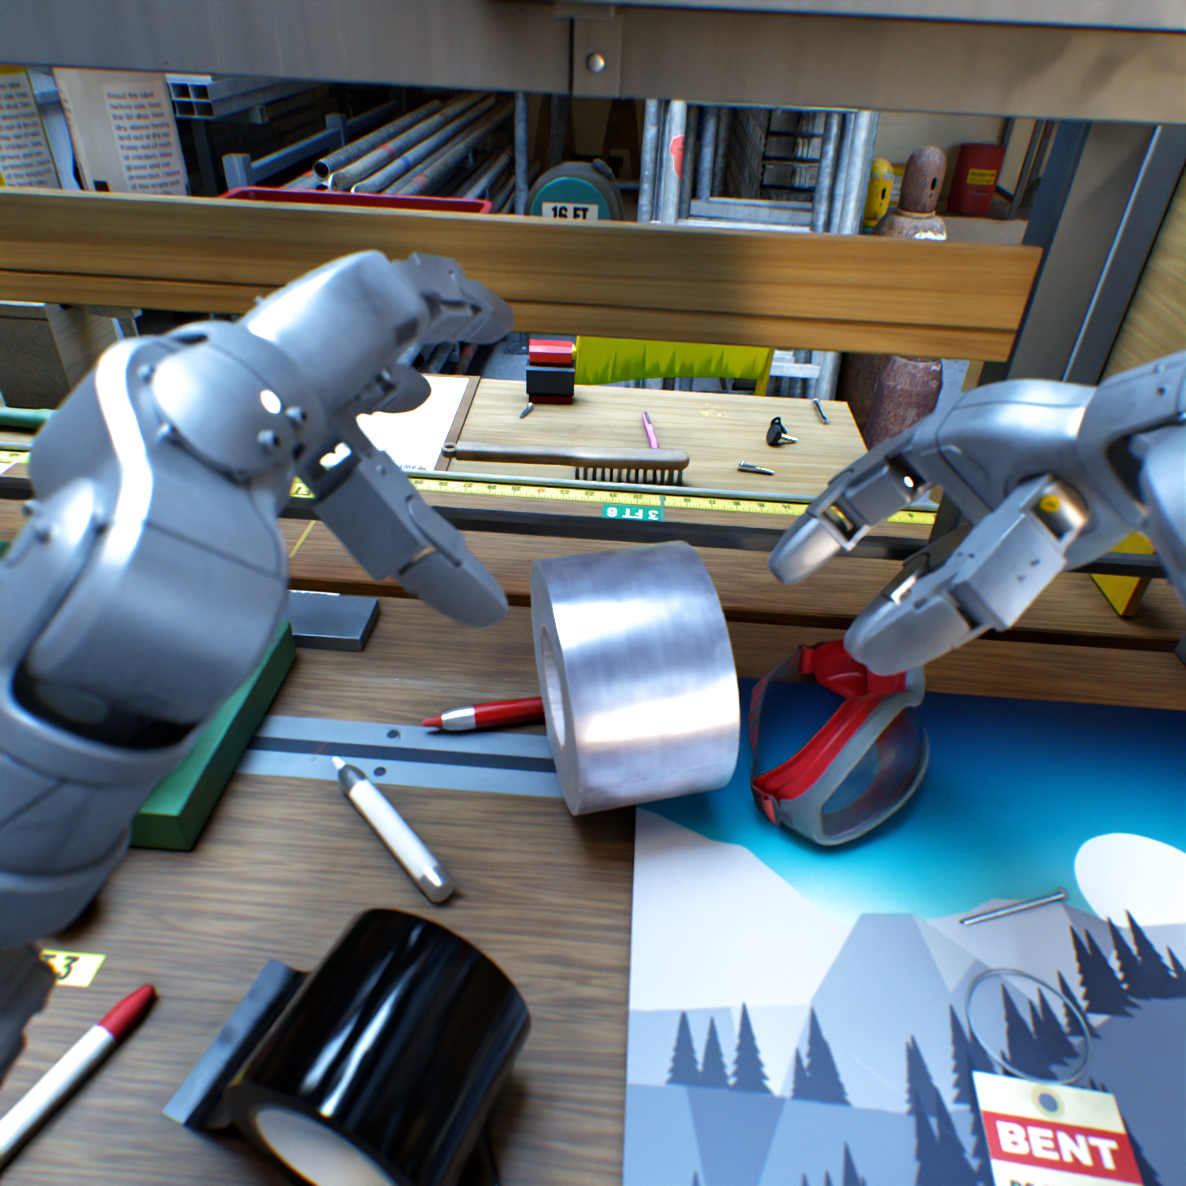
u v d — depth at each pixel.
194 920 0.436
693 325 0.557
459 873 0.465
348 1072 0.292
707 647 0.423
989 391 0.346
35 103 0.597
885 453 0.387
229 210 0.534
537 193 0.582
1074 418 0.309
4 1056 0.219
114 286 0.567
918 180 2.259
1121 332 1.007
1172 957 0.437
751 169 2.858
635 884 0.460
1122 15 0.318
